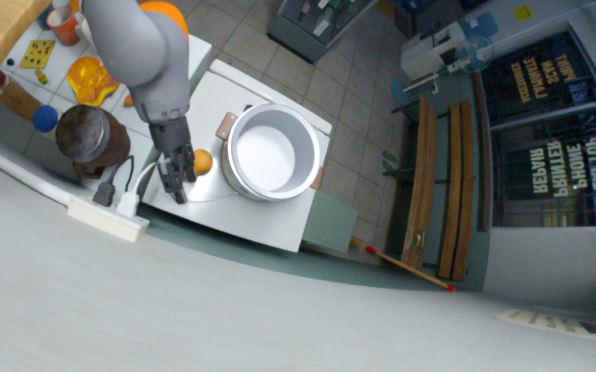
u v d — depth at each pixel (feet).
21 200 0.467
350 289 1.500
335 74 6.383
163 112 0.958
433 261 5.250
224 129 1.503
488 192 4.440
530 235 3.208
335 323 0.727
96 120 0.959
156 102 0.909
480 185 4.790
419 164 5.683
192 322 0.433
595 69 2.140
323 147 2.459
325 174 5.733
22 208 0.427
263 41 5.245
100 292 0.352
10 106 0.723
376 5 8.539
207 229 2.409
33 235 0.356
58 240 0.432
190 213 1.702
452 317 1.103
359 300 1.203
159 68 0.766
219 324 0.476
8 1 0.180
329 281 1.624
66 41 1.127
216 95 1.912
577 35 2.456
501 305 1.865
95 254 0.507
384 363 0.463
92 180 1.319
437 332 0.779
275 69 5.332
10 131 0.916
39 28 1.004
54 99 1.154
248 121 1.592
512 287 3.147
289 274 1.462
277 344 0.469
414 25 9.913
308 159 1.841
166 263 0.762
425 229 5.555
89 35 1.106
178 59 0.870
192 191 1.731
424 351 0.561
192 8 4.328
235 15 4.905
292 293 1.001
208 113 1.862
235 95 2.007
